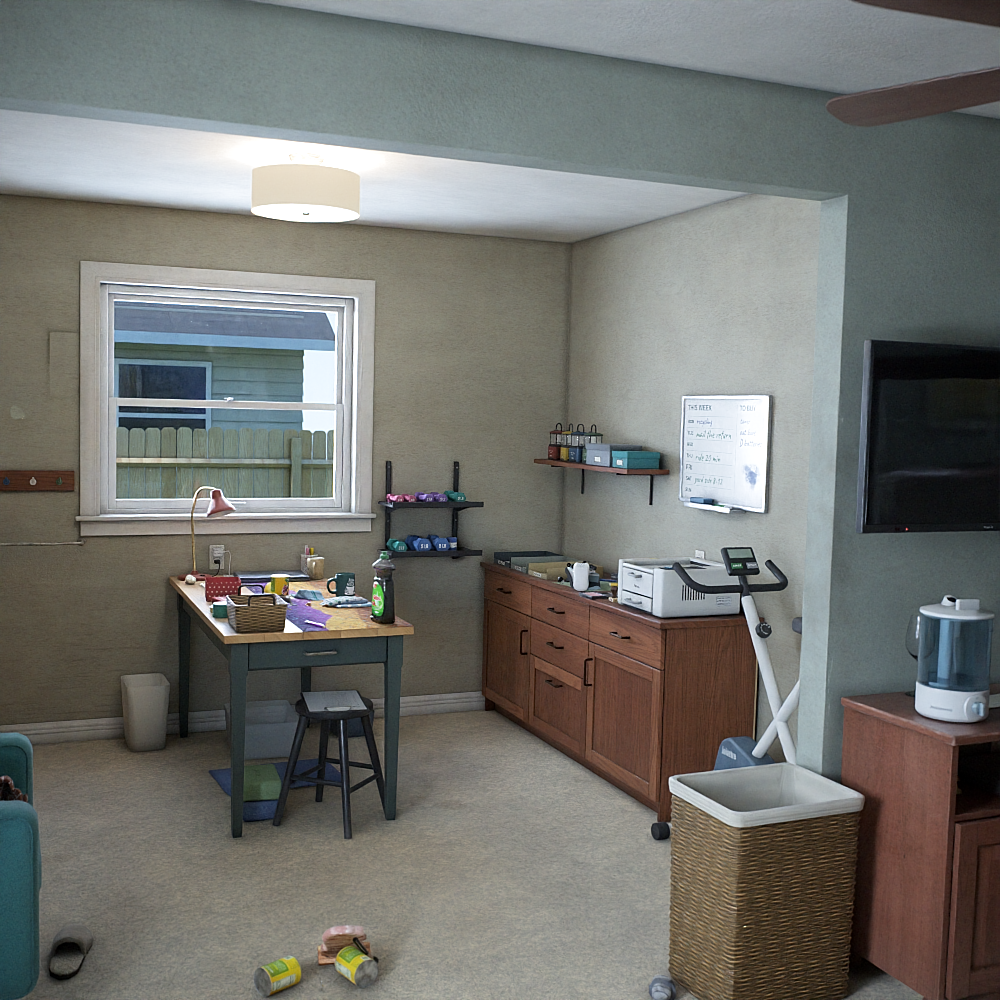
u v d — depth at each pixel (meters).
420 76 2.774
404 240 5.870
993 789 3.163
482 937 3.517
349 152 4.145
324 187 4.072
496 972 3.299
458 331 6.016
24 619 5.324
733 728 4.645
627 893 3.869
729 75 3.092
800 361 4.433
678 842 3.249
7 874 2.751
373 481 5.904
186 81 2.573
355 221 5.675
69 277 5.286
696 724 4.577
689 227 5.147
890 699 3.329
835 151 3.240
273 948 3.409
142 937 3.456
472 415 6.080
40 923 3.529
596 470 5.498
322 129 2.695
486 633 6.117
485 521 6.154
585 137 2.949
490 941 3.492
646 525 5.504
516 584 5.755
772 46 2.841
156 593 5.539
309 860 4.081
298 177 4.047
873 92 2.171
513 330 6.131
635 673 4.672
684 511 5.196
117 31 2.511
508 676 5.870
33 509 5.303
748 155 3.135
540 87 2.892
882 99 2.192
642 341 5.531
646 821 4.562
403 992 3.171
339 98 2.705
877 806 3.233
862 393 3.239
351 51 2.707
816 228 4.342
